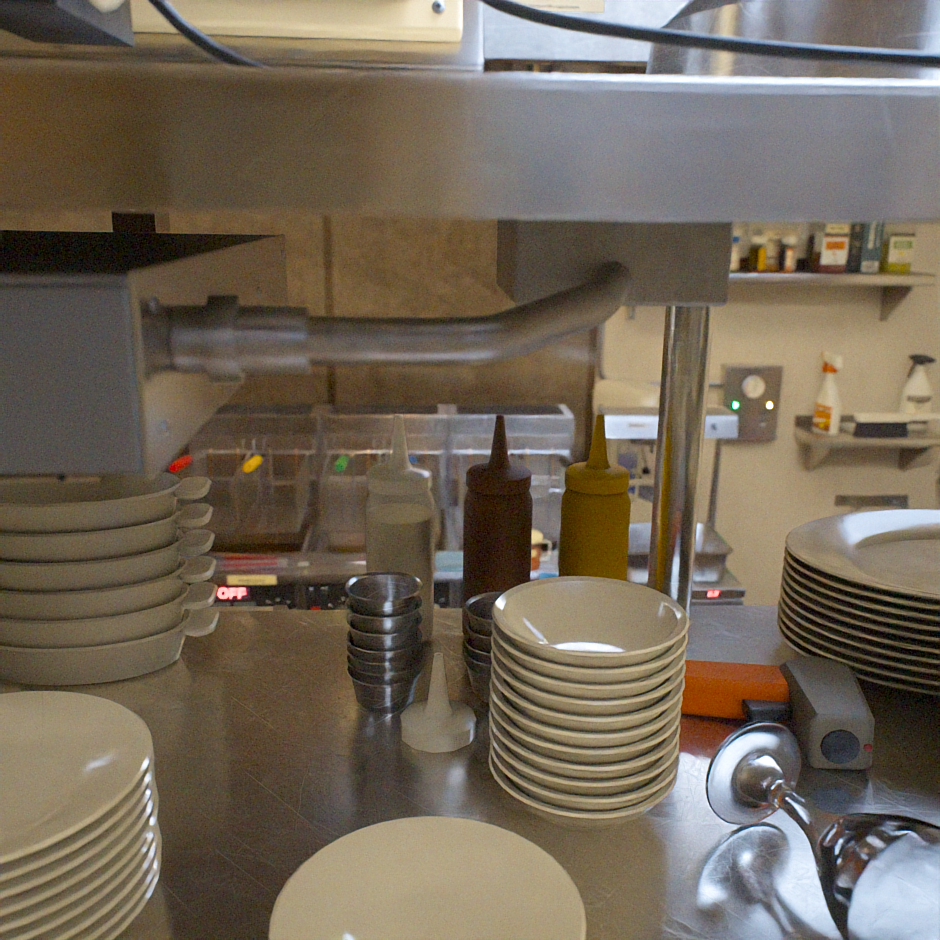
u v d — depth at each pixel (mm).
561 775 570
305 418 2956
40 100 274
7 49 486
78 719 561
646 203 292
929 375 3421
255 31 485
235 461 2974
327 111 280
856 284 3097
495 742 601
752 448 3452
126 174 281
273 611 915
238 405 3080
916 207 298
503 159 286
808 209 296
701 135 288
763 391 3324
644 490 3437
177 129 279
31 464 332
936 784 659
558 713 555
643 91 284
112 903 486
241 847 583
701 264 487
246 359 365
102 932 481
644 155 289
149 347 334
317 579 2452
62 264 354
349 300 3221
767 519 3529
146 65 274
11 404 326
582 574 829
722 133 288
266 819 609
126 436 331
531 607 629
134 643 766
